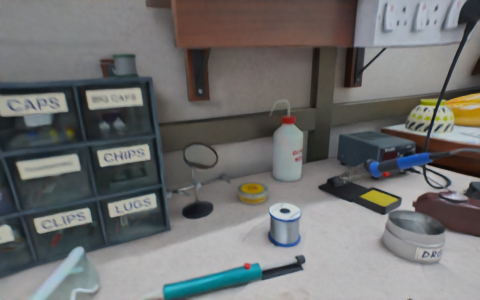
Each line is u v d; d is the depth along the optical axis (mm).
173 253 416
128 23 529
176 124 604
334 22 455
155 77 577
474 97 847
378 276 352
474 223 428
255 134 690
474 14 491
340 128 842
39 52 484
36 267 398
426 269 363
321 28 448
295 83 728
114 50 532
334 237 438
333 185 606
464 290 338
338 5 450
